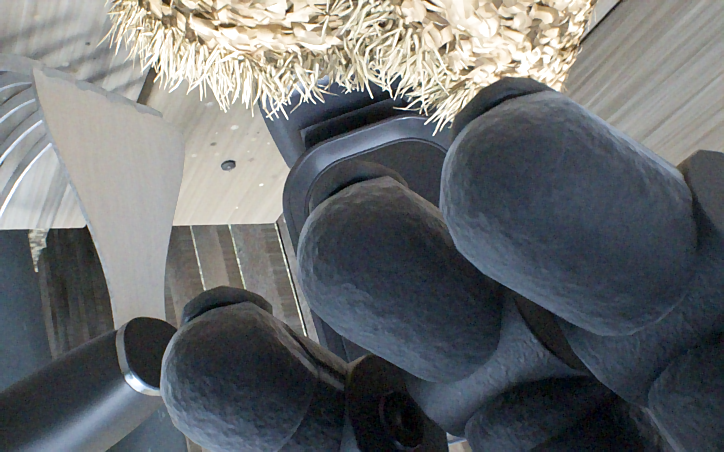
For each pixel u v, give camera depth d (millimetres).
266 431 85
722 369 65
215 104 359
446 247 79
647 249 64
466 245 68
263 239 945
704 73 335
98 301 1567
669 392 69
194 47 189
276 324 89
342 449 88
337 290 78
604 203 63
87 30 302
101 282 1524
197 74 192
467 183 66
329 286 78
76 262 1713
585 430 79
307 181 342
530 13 171
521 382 82
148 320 251
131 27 207
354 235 77
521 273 66
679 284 65
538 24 176
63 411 248
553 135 63
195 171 399
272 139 393
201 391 83
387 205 79
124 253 261
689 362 67
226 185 418
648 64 357
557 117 65
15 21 290
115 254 258
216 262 1062
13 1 283
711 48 332
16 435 257
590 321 69
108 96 306
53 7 289
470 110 72
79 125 268
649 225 64
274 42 176
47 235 1897
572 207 63
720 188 69
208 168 400
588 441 79
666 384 69
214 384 83
